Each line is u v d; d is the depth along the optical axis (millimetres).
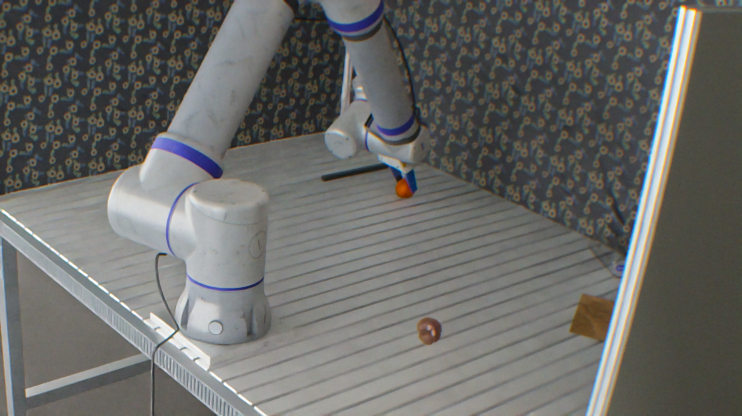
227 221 1857
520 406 1842
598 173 2469
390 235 2511
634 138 2340
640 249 1039
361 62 2145
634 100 2304
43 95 2619
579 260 2429
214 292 1942
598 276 2352
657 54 2205
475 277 2317
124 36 2665
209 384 1891
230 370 1930
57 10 2518
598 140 2437
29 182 2726
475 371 1947
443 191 2802
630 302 1071
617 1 2249
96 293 2203
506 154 2718
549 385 1909
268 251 2415
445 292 2244
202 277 1939
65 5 2523
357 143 2465
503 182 2759
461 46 2730
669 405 1251
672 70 935
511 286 2298
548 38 2466
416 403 1844
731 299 1221
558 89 2493
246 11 1990
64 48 2584
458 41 2734
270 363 1955
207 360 1943
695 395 1291
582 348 2044
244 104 2019
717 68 946
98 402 3414
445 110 2863
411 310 2161
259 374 1919
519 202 2731
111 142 2810
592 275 2356
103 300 2175
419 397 1865
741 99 1005
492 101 2700
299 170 2905
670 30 2151
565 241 2529
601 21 2309
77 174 2800
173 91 2841
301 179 2840
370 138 2449
